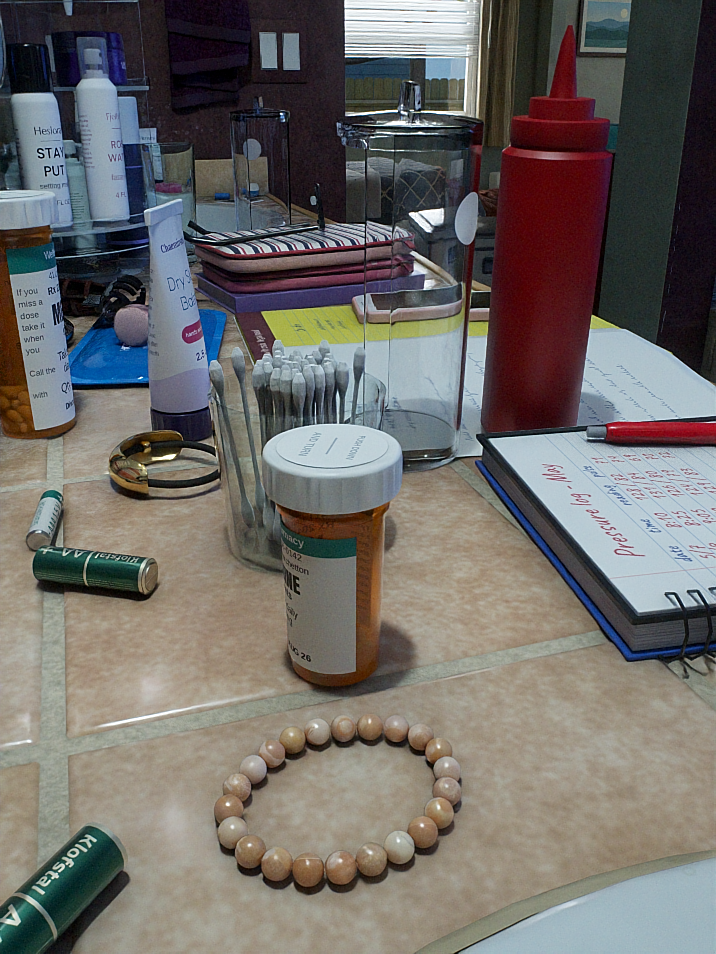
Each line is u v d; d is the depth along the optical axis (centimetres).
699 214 212.0
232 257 75.6
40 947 18.6
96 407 54.3
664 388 55.8
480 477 44.2
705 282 220.3
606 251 238.5
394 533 38.2
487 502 41.2
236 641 30.6
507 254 43.5
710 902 18.5
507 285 44.1
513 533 38.2
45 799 23.8
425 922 20.0
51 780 24.5
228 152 172.6
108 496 41.9
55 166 78.9
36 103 76.2
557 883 21.0
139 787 24.1
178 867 21.5
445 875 21.3
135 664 29.3
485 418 48.4
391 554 36.4
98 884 20.0
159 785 24.1
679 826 22.6
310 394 32.7
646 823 22.7
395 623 31.6
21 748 25.7
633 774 24.4
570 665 29.2
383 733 26.1
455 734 26.0
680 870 19.3
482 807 23.3
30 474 44.5
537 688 28.0
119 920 20.1
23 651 30.1
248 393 56.7
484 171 665.3
